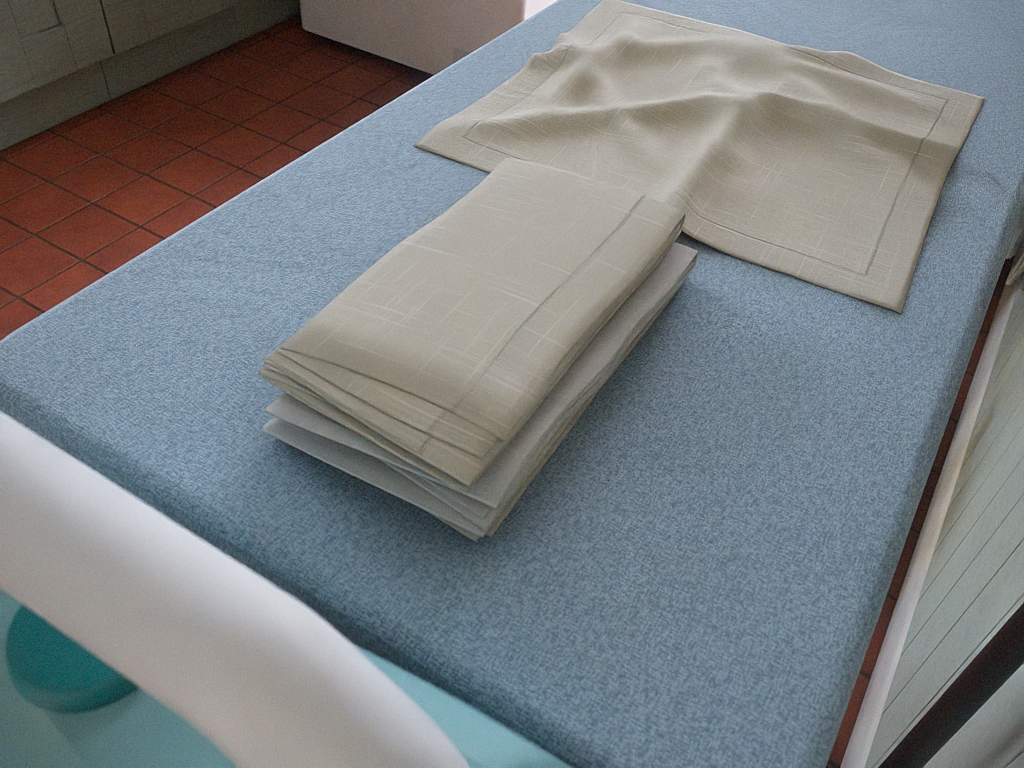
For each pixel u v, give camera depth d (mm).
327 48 2622
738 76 624
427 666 294
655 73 620
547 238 405
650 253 403
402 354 344
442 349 348
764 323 430
